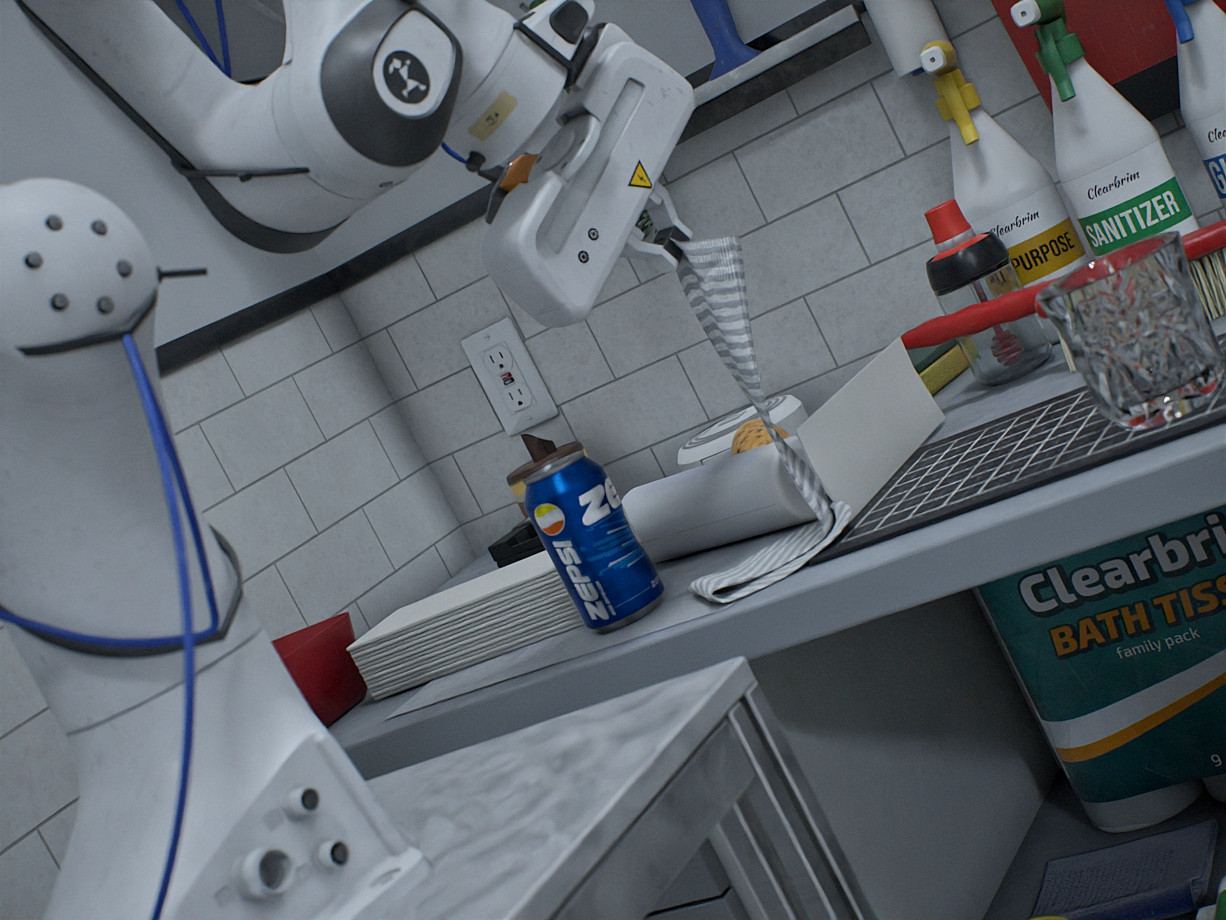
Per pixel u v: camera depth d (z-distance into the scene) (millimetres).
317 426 1914
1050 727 1618
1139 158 1457
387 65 1071
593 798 907
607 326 1878
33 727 1521
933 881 1544
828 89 1692
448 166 1897
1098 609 1551
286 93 1084
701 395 1858
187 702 714
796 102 1710
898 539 1179
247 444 1825
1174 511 1056
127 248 852
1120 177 1462
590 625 1320
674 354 1856
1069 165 1482
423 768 1138
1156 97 1543
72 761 1540
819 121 1707
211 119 1139
